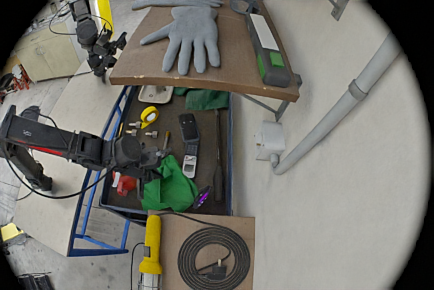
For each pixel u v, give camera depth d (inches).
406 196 4.20
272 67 10.50
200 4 14.31
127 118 30.85
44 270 41.80
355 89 6.45
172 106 32.50
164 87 33.70
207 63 11.44
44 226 20.89
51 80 72.57
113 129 58.91
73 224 22.25
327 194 9.63
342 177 8.47
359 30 6.04
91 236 50.13
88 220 51.90
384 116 5.57
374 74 5.25
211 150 30.00
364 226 6.29
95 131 27.70
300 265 10.90
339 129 8.91
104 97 30.37
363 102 6.88
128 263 48.74
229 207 25.56
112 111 29.85
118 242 50.78
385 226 5.03
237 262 19.65
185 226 20.75
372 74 5.33
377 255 5.01
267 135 16.22
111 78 10.52
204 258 19.56
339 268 7.18
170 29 11.86
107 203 25.25
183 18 12.48
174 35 11.69
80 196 23.98
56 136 13.54
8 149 10.62
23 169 15.52
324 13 8.67
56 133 13.60
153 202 25.80
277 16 16.78
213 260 19.55
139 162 20.04
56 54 56.89
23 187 22.38
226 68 11.41
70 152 14.46
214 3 14.71
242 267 19.35
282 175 16.09
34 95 68.36
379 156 5.93
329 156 9.79
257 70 11.67
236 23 14.12
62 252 20.04
